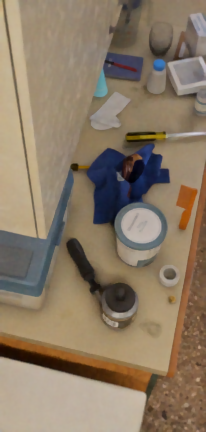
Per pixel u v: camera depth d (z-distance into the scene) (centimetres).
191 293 244.3
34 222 100.1
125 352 143.8
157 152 175.4
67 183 148.9
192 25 188.3
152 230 146.6
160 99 186.2
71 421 136.0
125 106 183.8
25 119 76.0
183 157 174.7
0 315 147.7
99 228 161.4
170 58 195.6
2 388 139.4
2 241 139.4
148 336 146.0
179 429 216.4
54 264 153.2
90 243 159.0
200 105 178.6
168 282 150.9
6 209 98.4
